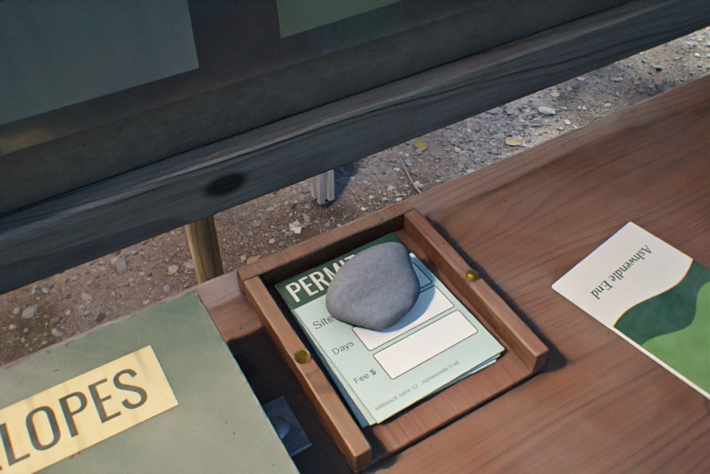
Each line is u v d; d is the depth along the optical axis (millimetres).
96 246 459
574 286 519
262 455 363
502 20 551
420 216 540
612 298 511
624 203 586
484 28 546
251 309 505
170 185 460
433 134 2184
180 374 398
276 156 492
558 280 523
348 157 529
